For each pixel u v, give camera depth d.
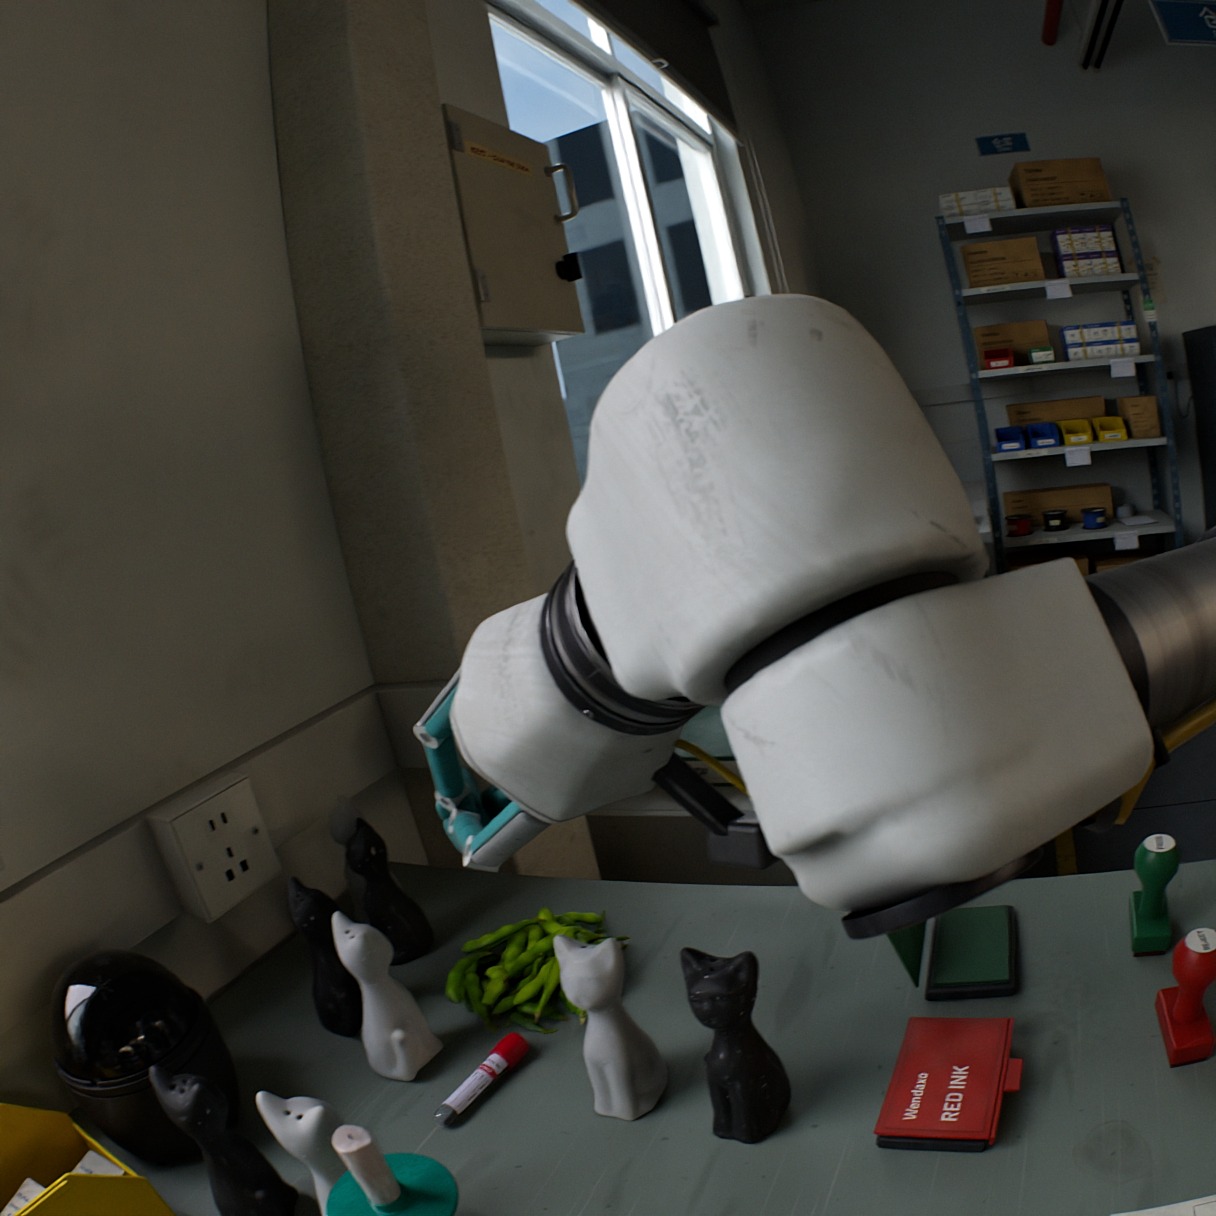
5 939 0.383
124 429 0.542
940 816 0.138
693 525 0.165
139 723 0.544
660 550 0.174
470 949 0.552
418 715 0.752
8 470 0.443
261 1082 0.441
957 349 3.401
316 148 0.658
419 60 0.710
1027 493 3.288
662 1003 0.486
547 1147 0.373
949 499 0.161
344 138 0.644
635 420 0.177
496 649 0.269
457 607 0.744
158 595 0.571
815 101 3.277
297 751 0.666
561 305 1.047
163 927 0.533
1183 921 0.407
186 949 0.549
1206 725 0.198
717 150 2.454
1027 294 2.992
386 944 0.441
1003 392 3.349
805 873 0.172
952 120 3.056
